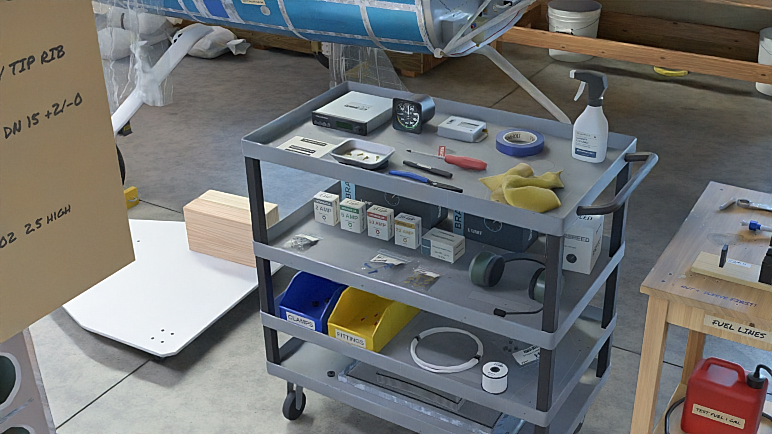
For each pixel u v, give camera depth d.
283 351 2.631
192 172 4.146
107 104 1.202
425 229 2.486
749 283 1.746
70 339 3.031
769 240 1.901
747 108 4.639
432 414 2.392
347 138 2.328
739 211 2.016
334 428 2.616
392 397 2.448
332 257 2.370
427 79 5.128
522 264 2.313
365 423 2.631
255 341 2.997
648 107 4.681
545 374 2.042
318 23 3.468
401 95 2.506
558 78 5.089
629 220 3.641
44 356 2.951
